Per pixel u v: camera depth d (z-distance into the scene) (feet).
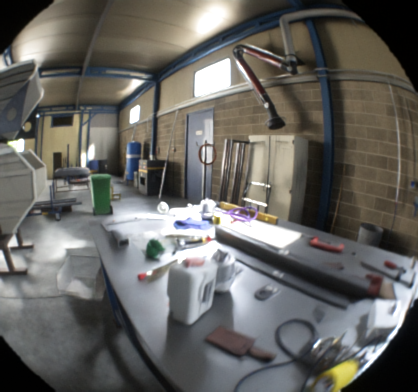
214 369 1.107
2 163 4.306
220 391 0.871
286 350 1.195
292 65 8.365
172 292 1.659
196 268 1.669
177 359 1.209
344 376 0.447
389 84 4.455
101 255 2.847
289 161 9.218
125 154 37.124
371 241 5.906
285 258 2.629
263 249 2.962
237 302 1.991
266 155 10.317
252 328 1.570
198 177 18.806
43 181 7.478
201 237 3.664
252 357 1.206
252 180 11.315
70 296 5.041
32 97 5.913
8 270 4.876
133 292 2.081
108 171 42.463
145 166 21.310
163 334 1.493
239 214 5.028
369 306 1.393
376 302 1.225
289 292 2.082
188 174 20.118
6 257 4.802
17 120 4.432
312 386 0.660
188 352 1.296
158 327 1.579
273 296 2.046
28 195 5.282
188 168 20.032
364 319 1.228
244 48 10.577
